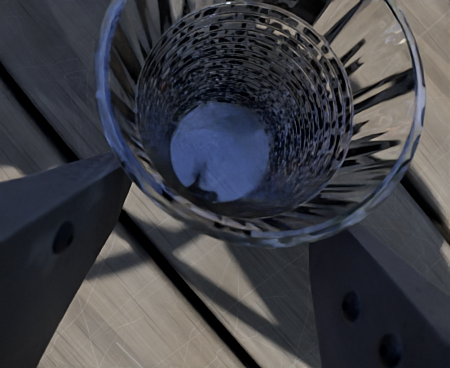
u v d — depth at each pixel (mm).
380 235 178
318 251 96
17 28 170
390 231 178
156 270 168
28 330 63
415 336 59
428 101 186
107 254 165
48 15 172
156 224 169
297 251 173
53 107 169
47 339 74
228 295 169
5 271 50
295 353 169
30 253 56
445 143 185
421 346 57
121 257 166
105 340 162
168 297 166
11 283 53
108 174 78
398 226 179
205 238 170
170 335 165
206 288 168
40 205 58
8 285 52
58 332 161
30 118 170
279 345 169
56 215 61
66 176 71
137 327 164
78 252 76
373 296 72
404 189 182
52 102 169
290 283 172
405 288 66
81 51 172
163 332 165
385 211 179
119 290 165
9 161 165
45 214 57
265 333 169
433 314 59
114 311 164
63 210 63
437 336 54
